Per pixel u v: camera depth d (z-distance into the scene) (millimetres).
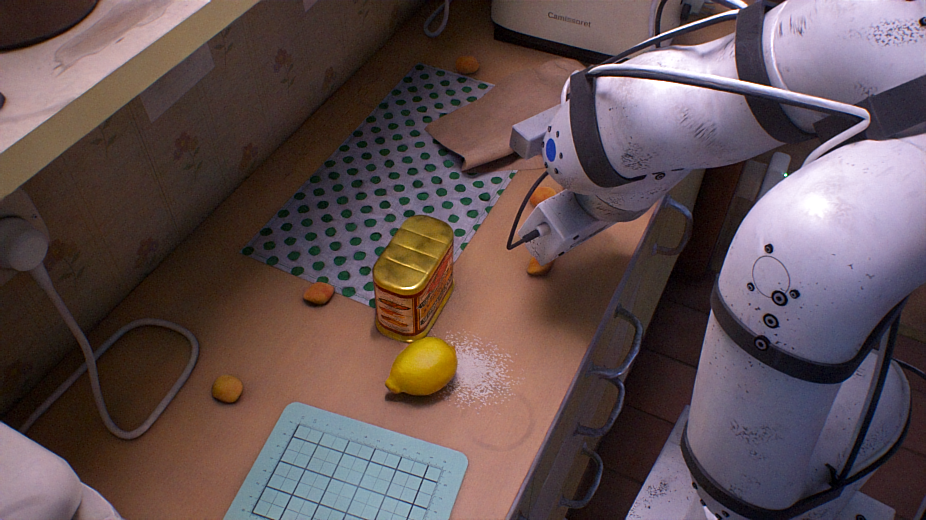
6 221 600
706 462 481
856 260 347
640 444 1653
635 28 1025
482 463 690
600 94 528
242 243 870
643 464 1622
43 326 732
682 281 1956
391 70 1093
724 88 417
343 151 974
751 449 437
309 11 945
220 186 904
